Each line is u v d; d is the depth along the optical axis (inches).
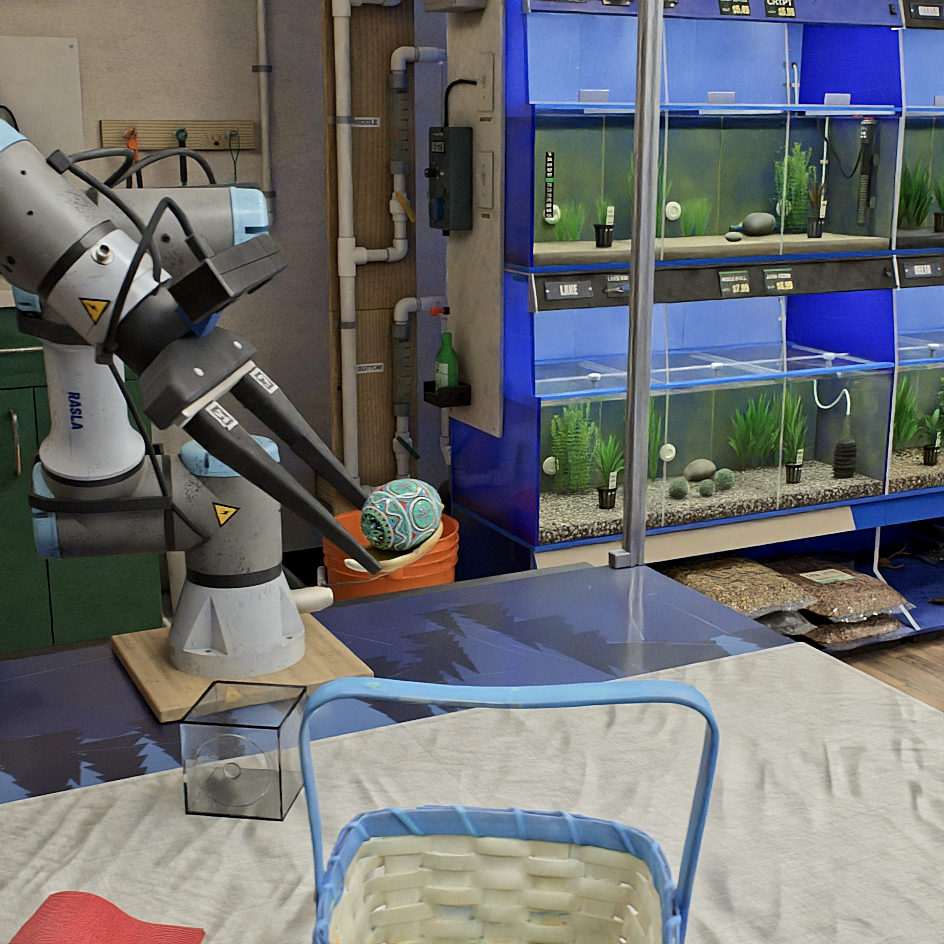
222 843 38.78
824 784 42.34
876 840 39.01
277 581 50.19
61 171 31.79
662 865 28.98
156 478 48.04
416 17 139.67
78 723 46.66
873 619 126.30
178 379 30.24
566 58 124.11
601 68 125.92
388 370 129.72
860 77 128.43
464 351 122.03
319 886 27.43
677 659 52.39
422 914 30.99
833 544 151.76
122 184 130.36
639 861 30.30
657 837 39.15
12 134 31.51
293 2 133.77
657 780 42.58
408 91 124.49
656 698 26.18
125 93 128.65
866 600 124.67
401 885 30.76
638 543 63.41
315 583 148.27
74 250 31.16
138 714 47.39
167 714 46.60
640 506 62.92
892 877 37.08
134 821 40.00
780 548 148.44
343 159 121.35
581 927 30.87
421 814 30.52
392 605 58.25
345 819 40.14
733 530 124.29
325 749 44.66
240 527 48.60
